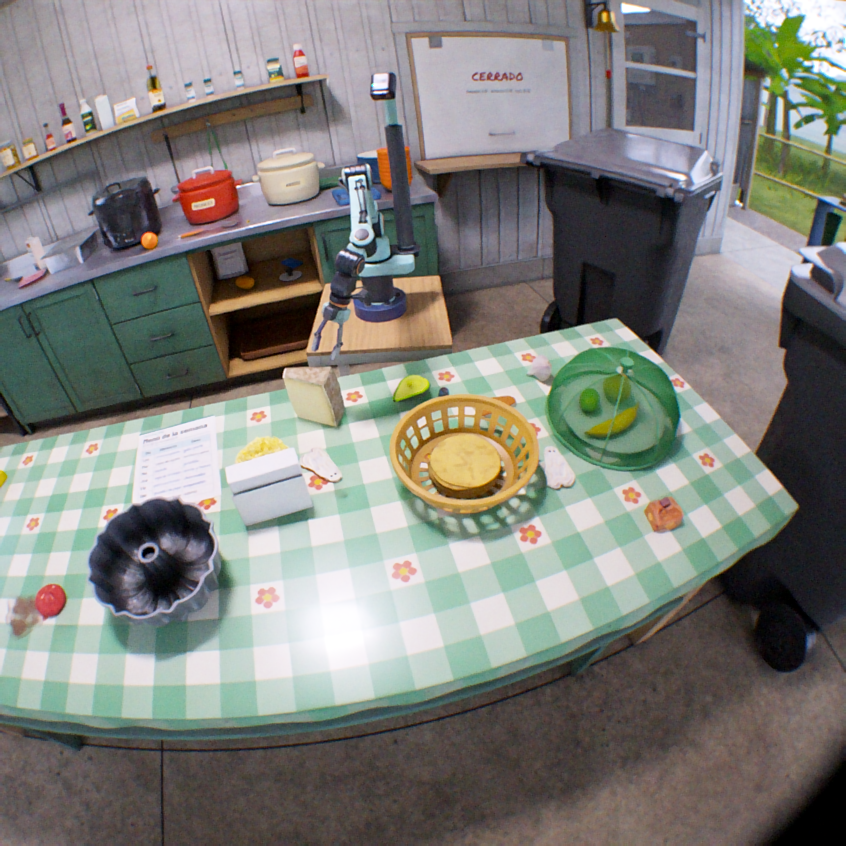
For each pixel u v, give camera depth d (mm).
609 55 2037
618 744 801
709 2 1713
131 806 847
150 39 1817
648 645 1011
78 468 1051
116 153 2148
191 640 657
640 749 762
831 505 612
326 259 2041
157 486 966
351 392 1131
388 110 1089
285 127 2230
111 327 2127
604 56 2045
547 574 650
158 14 1740
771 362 1827
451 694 756
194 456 1030
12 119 1882
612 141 1736
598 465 803
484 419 918
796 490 747
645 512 680
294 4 1820
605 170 1478
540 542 703
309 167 2028
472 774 862
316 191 2138
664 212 1395
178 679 598
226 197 2056
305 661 610
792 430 769
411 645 606
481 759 893
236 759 991
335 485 901
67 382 2262
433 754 938
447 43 2009
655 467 757
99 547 734
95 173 2194
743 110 3363
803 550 696
